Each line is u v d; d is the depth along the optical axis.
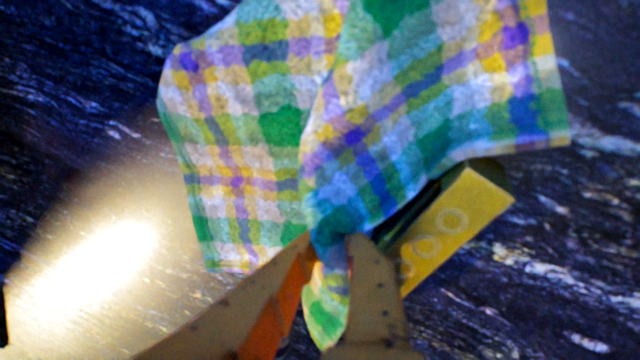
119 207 0.197
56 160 0.196
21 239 0.246
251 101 0.122
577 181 0.116
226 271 0.185
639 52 0.096
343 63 0.097
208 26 0.132
